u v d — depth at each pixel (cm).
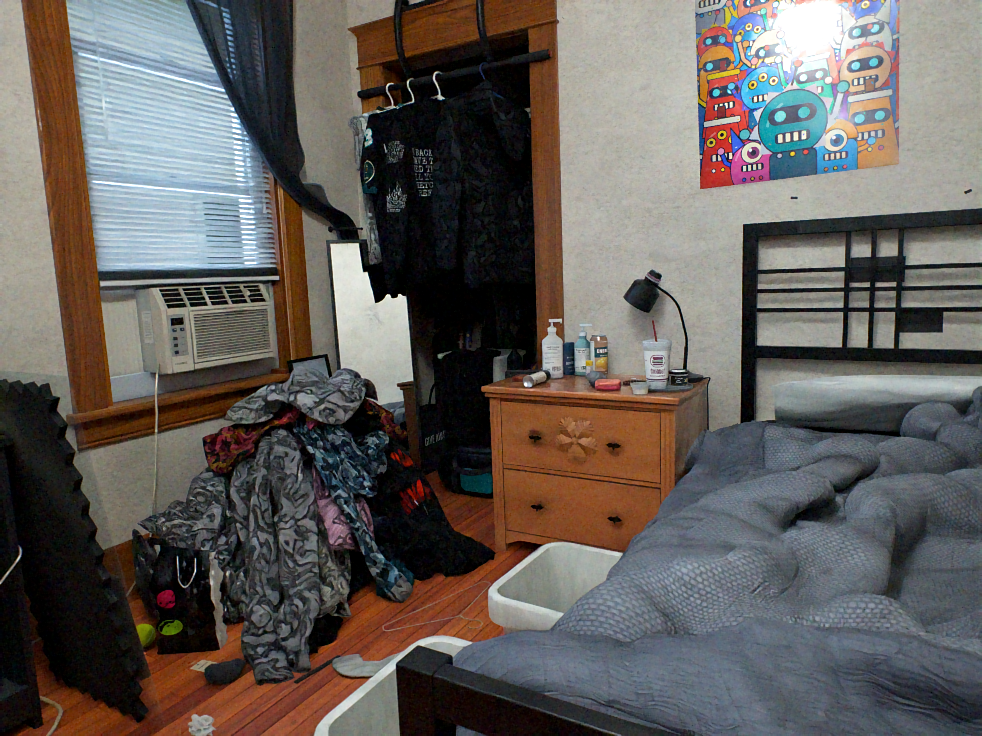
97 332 212.3
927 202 207.0
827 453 153.9
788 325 231.7
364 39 302.1
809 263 225.8
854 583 90.1
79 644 164.0
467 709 63.4
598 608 87.1
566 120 261.8
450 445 315.1
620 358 264.0
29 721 159.6
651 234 251.2
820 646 73.1
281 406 235.3
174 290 235.3
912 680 68.3
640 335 258.6
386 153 284.0
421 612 206.8
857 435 183.1
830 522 132.2
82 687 170.3
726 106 231.9
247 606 197.1
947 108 201.3
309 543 208.6
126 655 156.3
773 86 223.8
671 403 207.3
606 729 56.5
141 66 225.6
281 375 275.3
